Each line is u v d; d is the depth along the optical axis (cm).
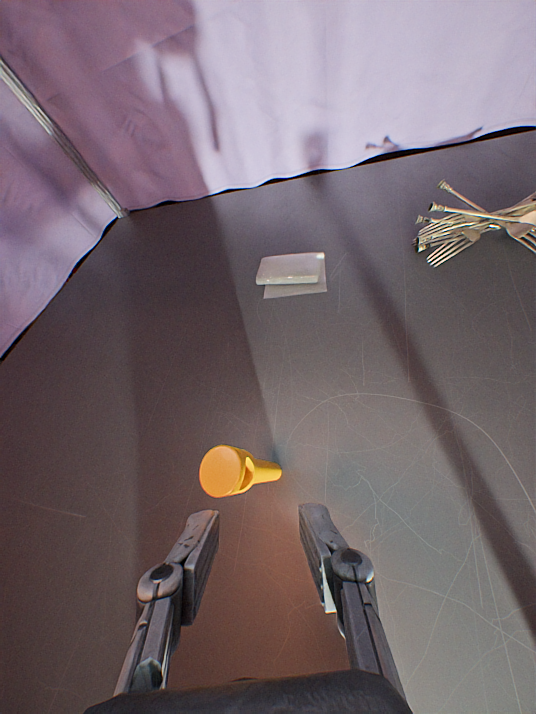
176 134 48.5
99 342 40.3
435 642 14.9
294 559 18.8
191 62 39.4
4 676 20.0
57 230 54.9
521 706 13.0
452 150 41.0
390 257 32.3
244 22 35.0
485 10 30.3
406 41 34.2
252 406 26.5
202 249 46.6
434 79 36.6
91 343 40.7
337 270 33.7
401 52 35.2
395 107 40.5
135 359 35.7
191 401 29.1
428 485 18.9
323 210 42.2
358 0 30.8
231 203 53.4
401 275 30.2
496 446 19.0
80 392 35.2
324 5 32.2
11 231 47.0
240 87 40.9
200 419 27.5
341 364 26.2
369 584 6.0
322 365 26.8
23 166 47.8
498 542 16.3
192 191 58.2
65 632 20.4
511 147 37.2
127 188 61.9
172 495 23.9
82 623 20.4
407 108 40.4
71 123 51.2
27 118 49.0
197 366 31.7
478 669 13.9
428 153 42.5
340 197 42.9
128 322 40.9
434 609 15.5
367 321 28.1
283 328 31.0
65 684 18.6
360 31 33.0
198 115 46.0
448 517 17.6
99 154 55.6
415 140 43.7
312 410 24.5
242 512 21.5
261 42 36.1
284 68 38.1
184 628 18.4
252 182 53.8
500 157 36.7
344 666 15.3
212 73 39.5
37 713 18.2
